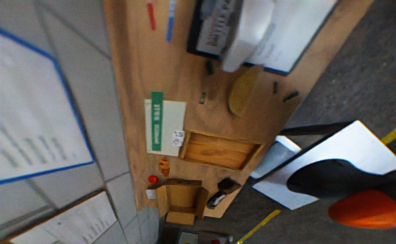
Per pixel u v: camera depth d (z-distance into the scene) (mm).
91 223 418
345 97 875
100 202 431
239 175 617
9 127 186
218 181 664
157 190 587
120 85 382
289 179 651
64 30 234
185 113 471
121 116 449
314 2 277
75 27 250
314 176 547
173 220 769
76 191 358
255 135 482
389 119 914
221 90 408
